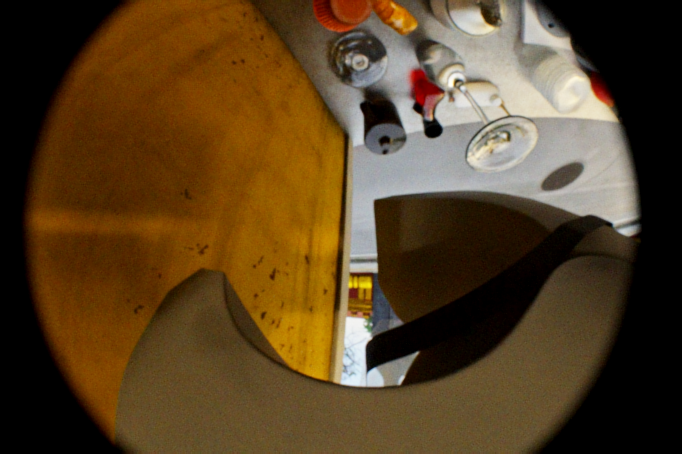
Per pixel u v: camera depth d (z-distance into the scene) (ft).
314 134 0.868
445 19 0.357
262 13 0.490
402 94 0.924
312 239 0.759
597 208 3.958
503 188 5.332
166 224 0.275
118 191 0.188
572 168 2.978
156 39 0.174
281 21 0.546
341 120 1.191
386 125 0.902
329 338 0.783
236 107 0.440
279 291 0.548
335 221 0.980
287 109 0.673
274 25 0.563
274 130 0.596
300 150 0.741
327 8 0.389
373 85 0.899
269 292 0.509
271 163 0.575
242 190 0.463
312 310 0.694
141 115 0.209
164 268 0.261
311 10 0.498
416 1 0.389
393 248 0.261
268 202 0.551
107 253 0.165
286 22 0.553
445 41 0.541
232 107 0.427
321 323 0.740
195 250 0.329
